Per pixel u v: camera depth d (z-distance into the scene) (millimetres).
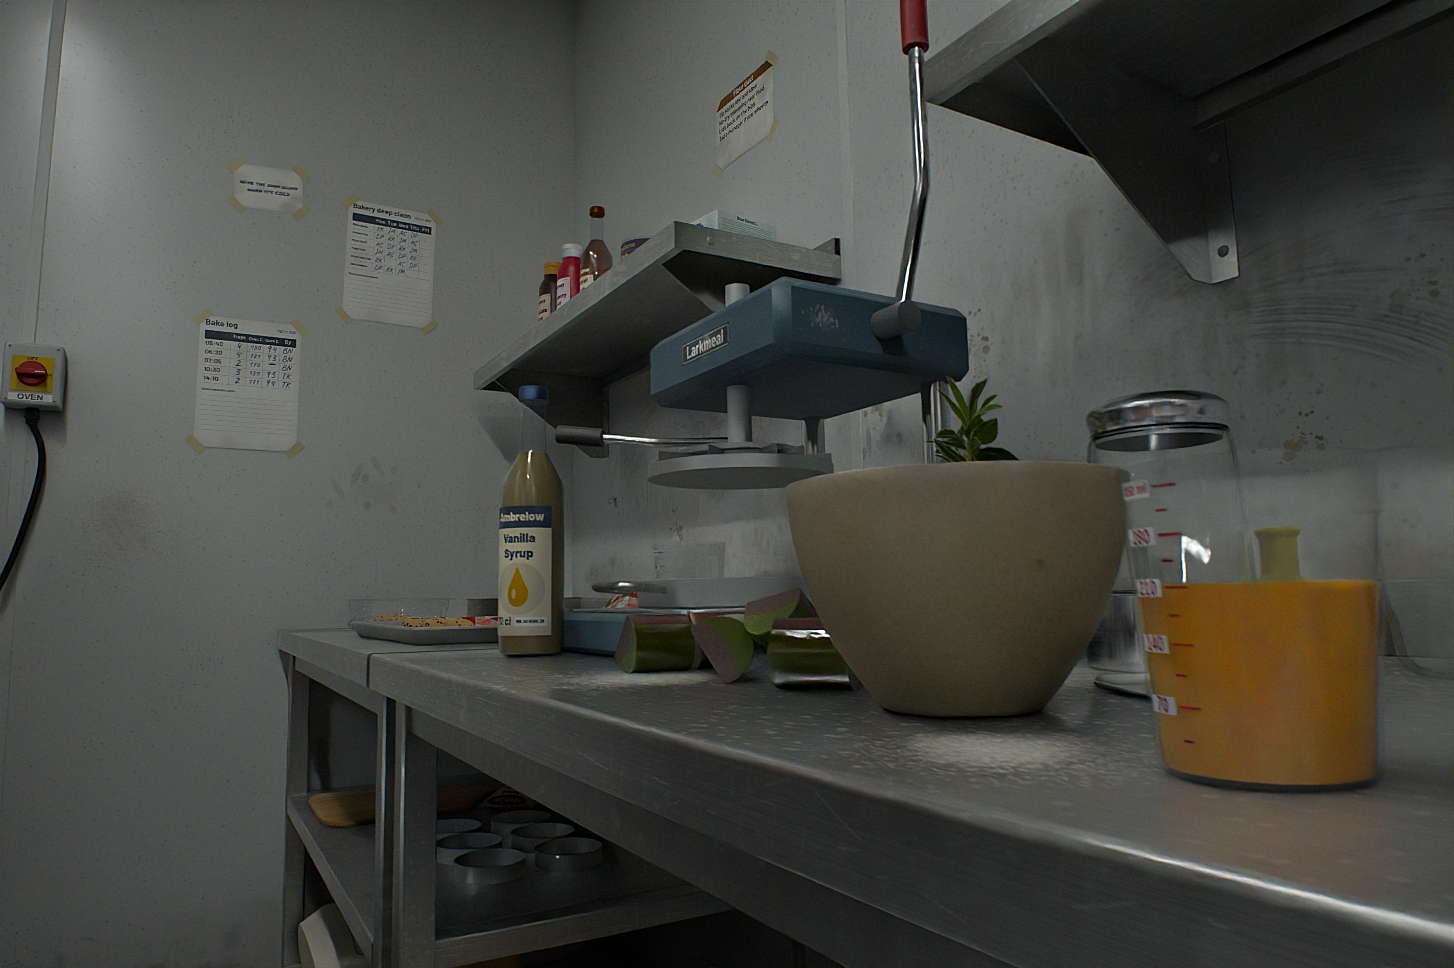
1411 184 799
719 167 1872
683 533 1930
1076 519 432
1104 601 462
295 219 2204
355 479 2208
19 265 1915
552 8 2613
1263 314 909
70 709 1874
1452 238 770
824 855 328
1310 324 869
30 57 1963
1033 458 1150
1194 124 963
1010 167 1204
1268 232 908
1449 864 202
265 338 2141
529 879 1378
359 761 2141
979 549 425
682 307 1768
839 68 1533
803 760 353
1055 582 432
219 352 2089
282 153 2206
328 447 2185
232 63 2170
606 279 1568
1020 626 434
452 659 977
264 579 2085
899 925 341
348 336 2236
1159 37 864
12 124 1934
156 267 2044
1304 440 869
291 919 1959
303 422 2164
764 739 406
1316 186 869
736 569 1742
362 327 2255
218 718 2007
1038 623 436
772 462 977
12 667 1833
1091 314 1085
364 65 2328
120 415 1978
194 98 2121
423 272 2345
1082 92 880
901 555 436
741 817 376
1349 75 847
